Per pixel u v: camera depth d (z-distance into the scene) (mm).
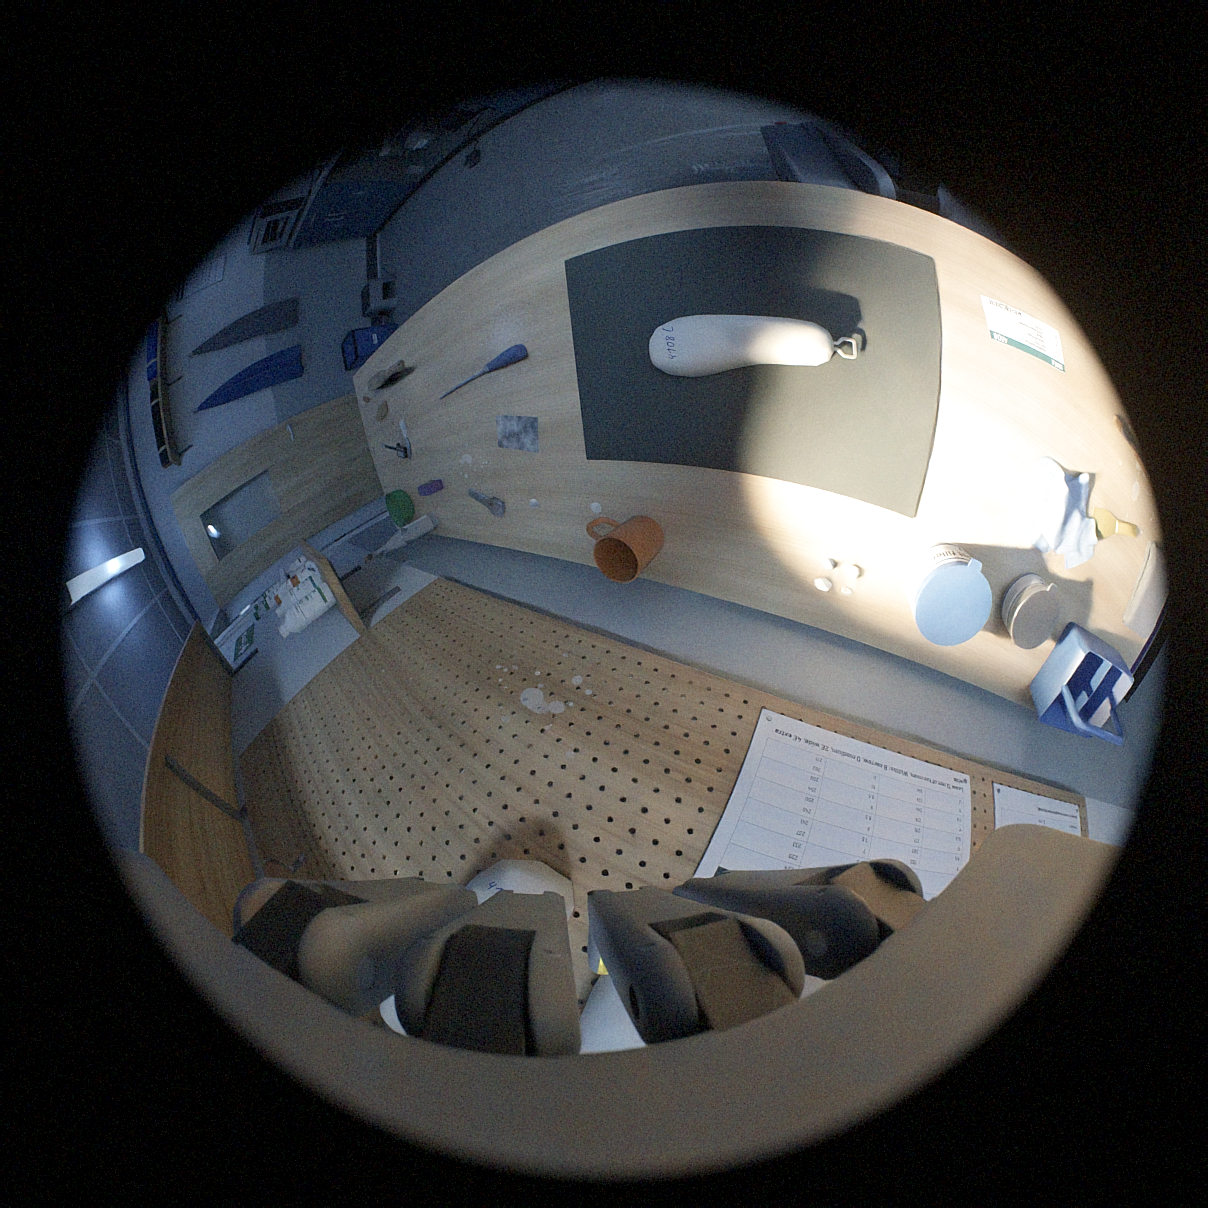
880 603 362
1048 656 168
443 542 908
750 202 100
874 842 202
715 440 364
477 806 289
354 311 1048
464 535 825
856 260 103
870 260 92
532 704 393
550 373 407
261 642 615
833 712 355
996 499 171
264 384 784
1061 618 134
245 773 268
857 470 283
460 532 827
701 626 508
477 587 664
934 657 339
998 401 101
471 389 493
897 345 154
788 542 401
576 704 389
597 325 318
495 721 375
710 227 152
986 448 149
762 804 266
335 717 379
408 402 597
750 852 231
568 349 366
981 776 198
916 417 195
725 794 284
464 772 321
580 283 274
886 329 149
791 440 310
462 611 564
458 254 795
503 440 543
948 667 327
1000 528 183
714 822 263
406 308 1167
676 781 302
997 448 137
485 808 288
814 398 260
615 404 397
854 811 235
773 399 289
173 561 614
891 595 345
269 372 758
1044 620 146
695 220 151
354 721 375
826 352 196
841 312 167
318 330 909
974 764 215
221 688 393
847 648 437
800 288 171
